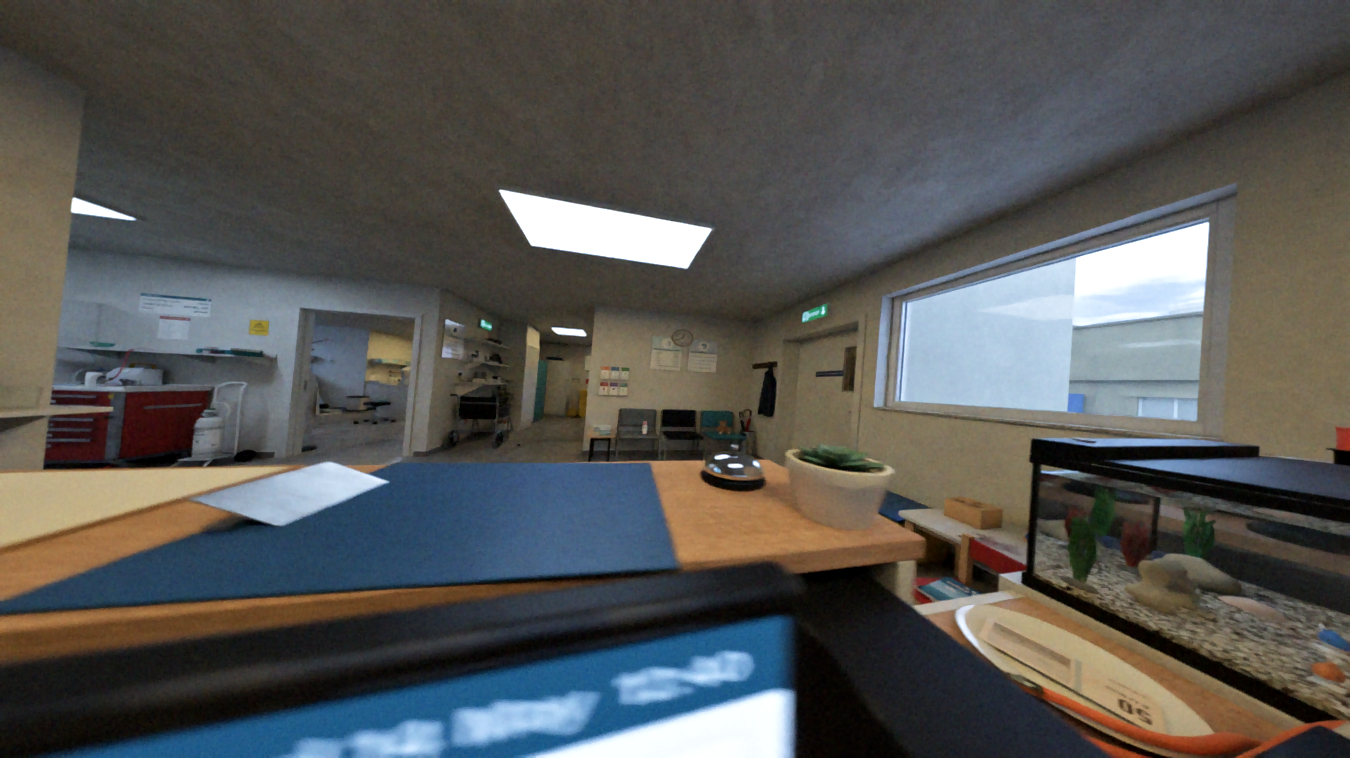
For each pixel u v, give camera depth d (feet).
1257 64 2.473
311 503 0.731
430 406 9.955
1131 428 3.573
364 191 4.825
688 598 0.244
